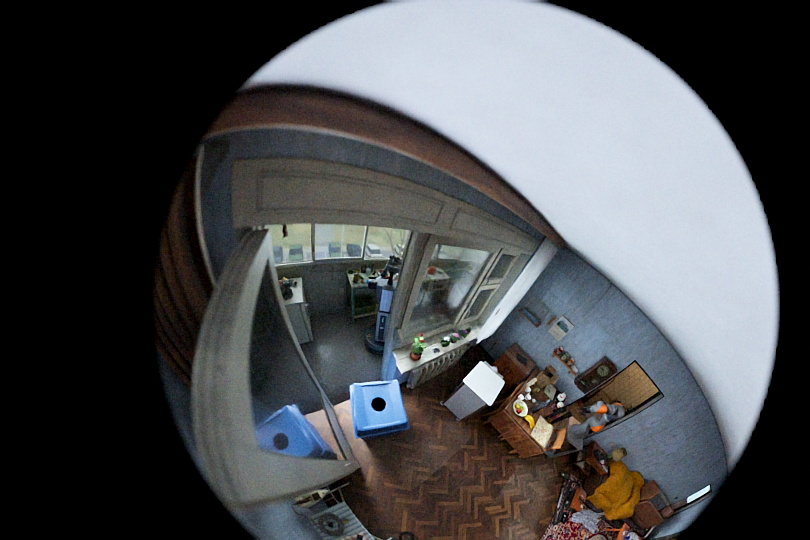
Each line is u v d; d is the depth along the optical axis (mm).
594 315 2021
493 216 1034
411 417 1938
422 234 955
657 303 481
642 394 2550
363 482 1076
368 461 1286
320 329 2176
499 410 2088
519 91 75
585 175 163
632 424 1620
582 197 243
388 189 526
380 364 2315
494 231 1162
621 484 1192
